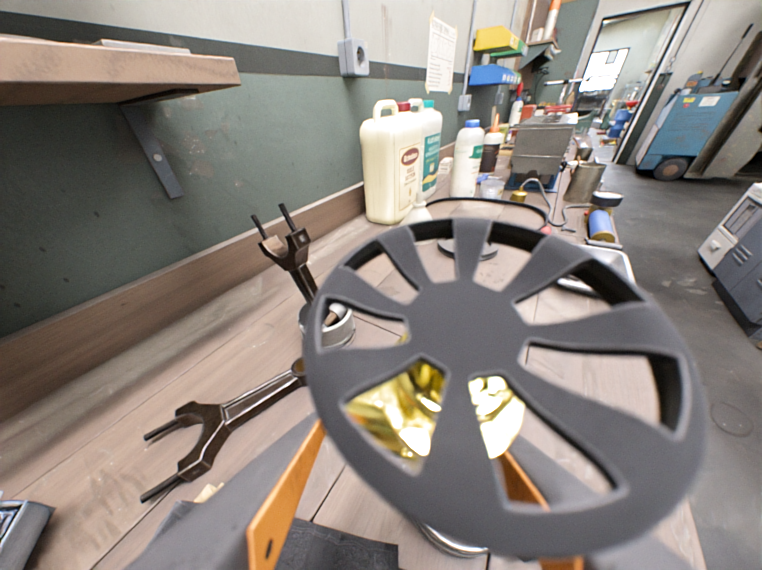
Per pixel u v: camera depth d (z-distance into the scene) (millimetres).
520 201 782
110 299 361
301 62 524
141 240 389
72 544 212
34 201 296
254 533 53
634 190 3311
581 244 561
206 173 437
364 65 618
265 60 464
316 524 199
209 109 414
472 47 1254
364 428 95
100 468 259
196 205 438
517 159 813
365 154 637
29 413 315
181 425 289
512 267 506
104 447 275
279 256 317
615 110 7627
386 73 761
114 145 337
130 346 398
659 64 3789
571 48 2662
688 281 1746
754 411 1045
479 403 54
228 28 404
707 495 845
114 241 364
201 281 460
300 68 526
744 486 857
